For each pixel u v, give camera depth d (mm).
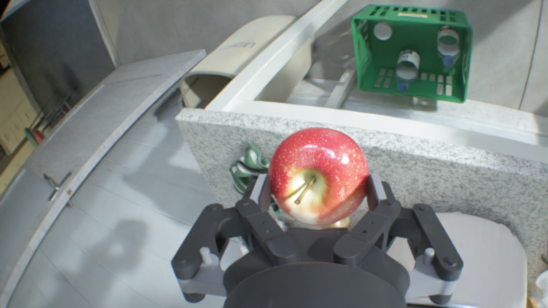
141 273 825
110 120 1188
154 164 1172
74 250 904
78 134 1207
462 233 365
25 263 683
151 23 1450
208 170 578
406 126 454
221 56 971
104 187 1124
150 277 814
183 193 1038
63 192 861
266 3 1184
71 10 1529
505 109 1113
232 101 548
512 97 1075
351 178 210
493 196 365
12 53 2408
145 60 1670
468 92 1157
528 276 464
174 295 769
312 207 218
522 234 393
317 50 1288
